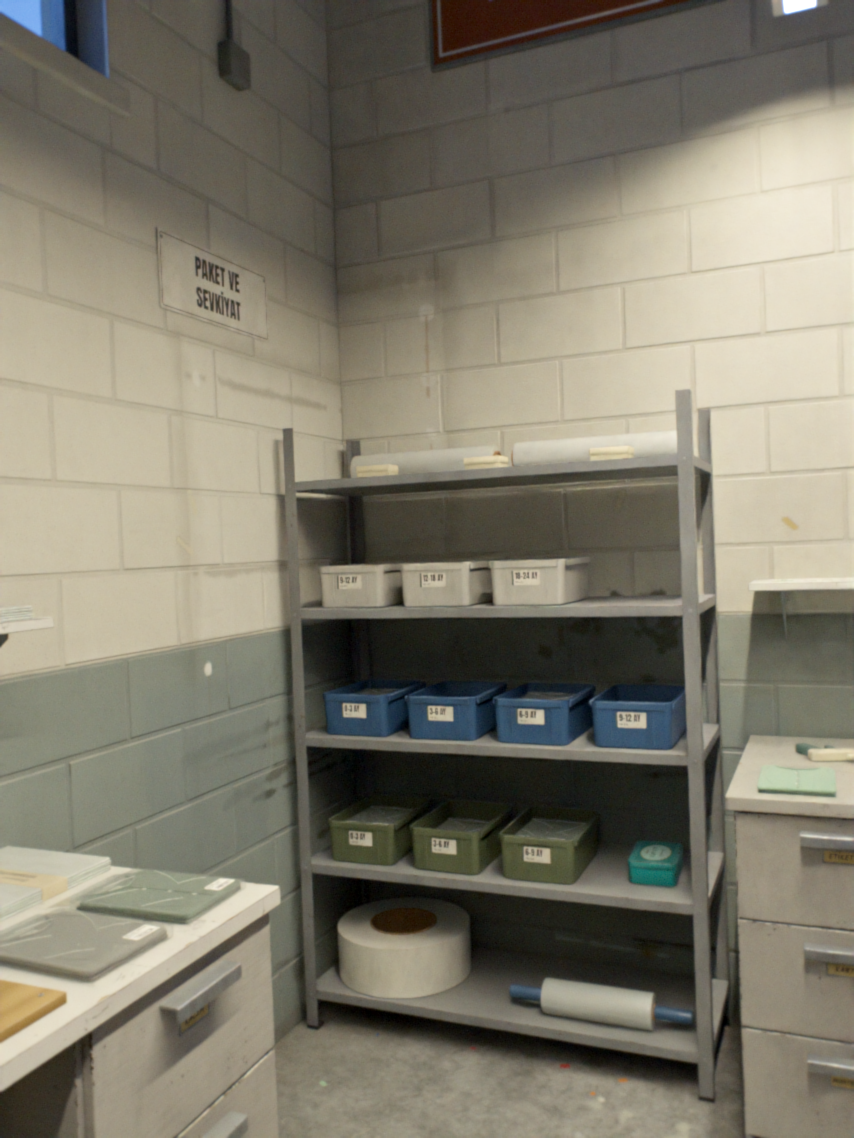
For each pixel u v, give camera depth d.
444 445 3.144
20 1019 1.194
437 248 3.135
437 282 3.139
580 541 2.977
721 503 2.810
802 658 2.737
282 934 2.852
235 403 2.706
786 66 2.703
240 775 2.676
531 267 3.011
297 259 3.046
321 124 3.218
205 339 2.585
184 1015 1.395
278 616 2.883
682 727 2.659
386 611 2.743
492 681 3.106
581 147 2.937
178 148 2.502
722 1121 2.348
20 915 1.588
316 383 3.135
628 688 2.817
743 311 2.769
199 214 2.577
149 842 2.318
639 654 2.918
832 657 2.706
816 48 2.672
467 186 3.085
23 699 1.974
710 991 2.425
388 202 3.194
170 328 2.449
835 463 2.687
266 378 2.860
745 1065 2.156
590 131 2.925
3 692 1.927
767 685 2.778
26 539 1.993
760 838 2.128
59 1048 1.198
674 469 2.558
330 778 3.145
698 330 2.819
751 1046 2.150
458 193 3.098
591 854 2.783
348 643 3.288
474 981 2.889
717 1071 2.568
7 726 1.934
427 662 3.193
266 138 2.898
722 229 2.784
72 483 2.122
